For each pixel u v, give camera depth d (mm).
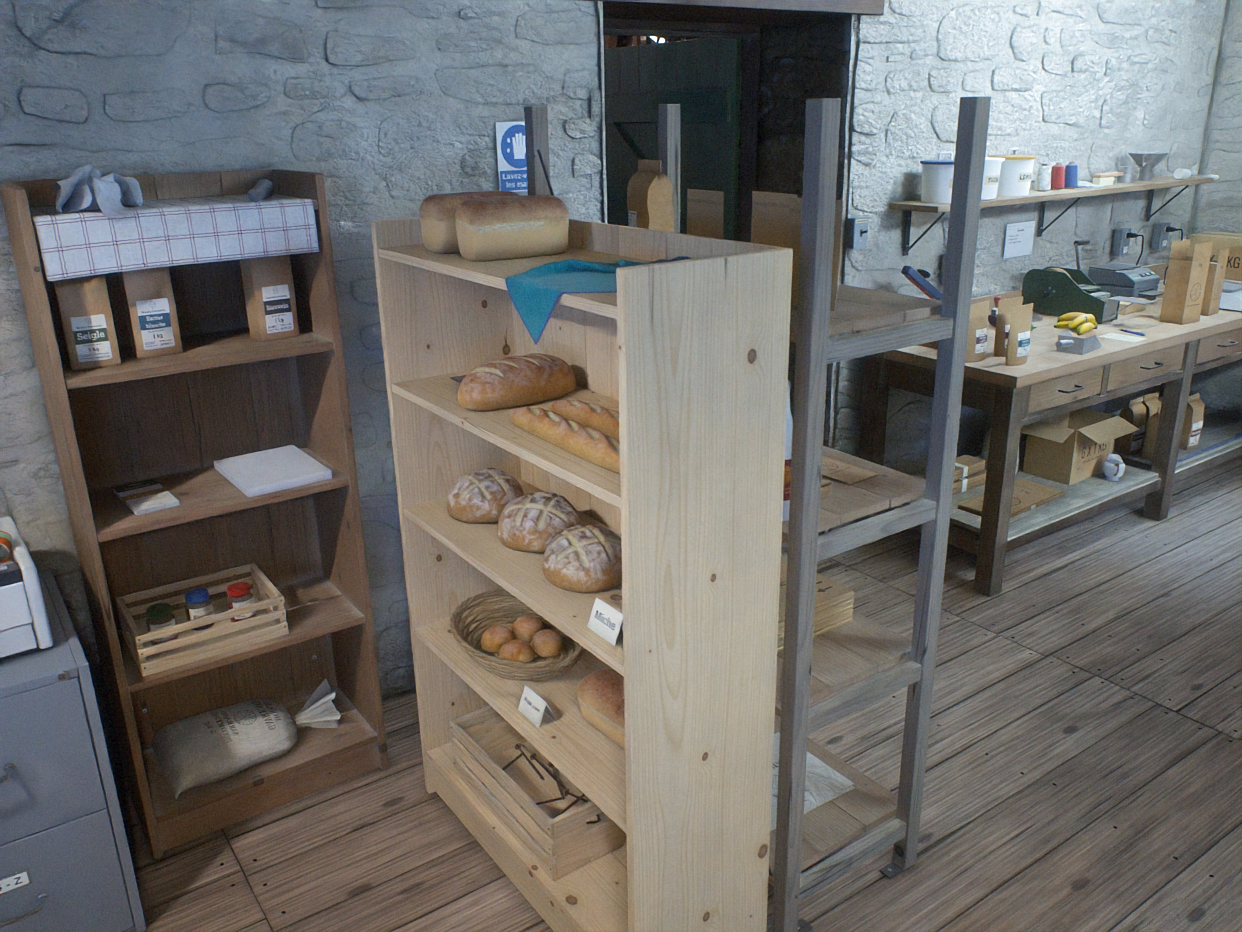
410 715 3168
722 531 1794
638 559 1695
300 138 2649
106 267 2148
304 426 2837
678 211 2738
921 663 2297
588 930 2141
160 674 2469
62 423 2189
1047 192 4302
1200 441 4861
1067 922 2322
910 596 3872
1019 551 4241
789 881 2209
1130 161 4929
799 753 2108
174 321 2365
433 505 2522
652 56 4555
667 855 1940
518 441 1966
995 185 4041
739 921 2132
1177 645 3487
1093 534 4395
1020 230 4539
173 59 2439
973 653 3461
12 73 2263
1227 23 5082
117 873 2270
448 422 2526
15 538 2244
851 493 2164
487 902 2413
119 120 2405
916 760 2382
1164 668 3348
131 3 2352
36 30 2259
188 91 2475
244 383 2711
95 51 2336
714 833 2005
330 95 2666
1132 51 4698
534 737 2158
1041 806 2706
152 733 2817
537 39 2961
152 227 2179
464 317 2476
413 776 2876
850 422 4222
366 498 3031
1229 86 5134
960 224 1976
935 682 3291
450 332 2464
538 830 2287
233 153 2568
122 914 2303
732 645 1889
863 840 2390
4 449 2447
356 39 2666
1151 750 2930
